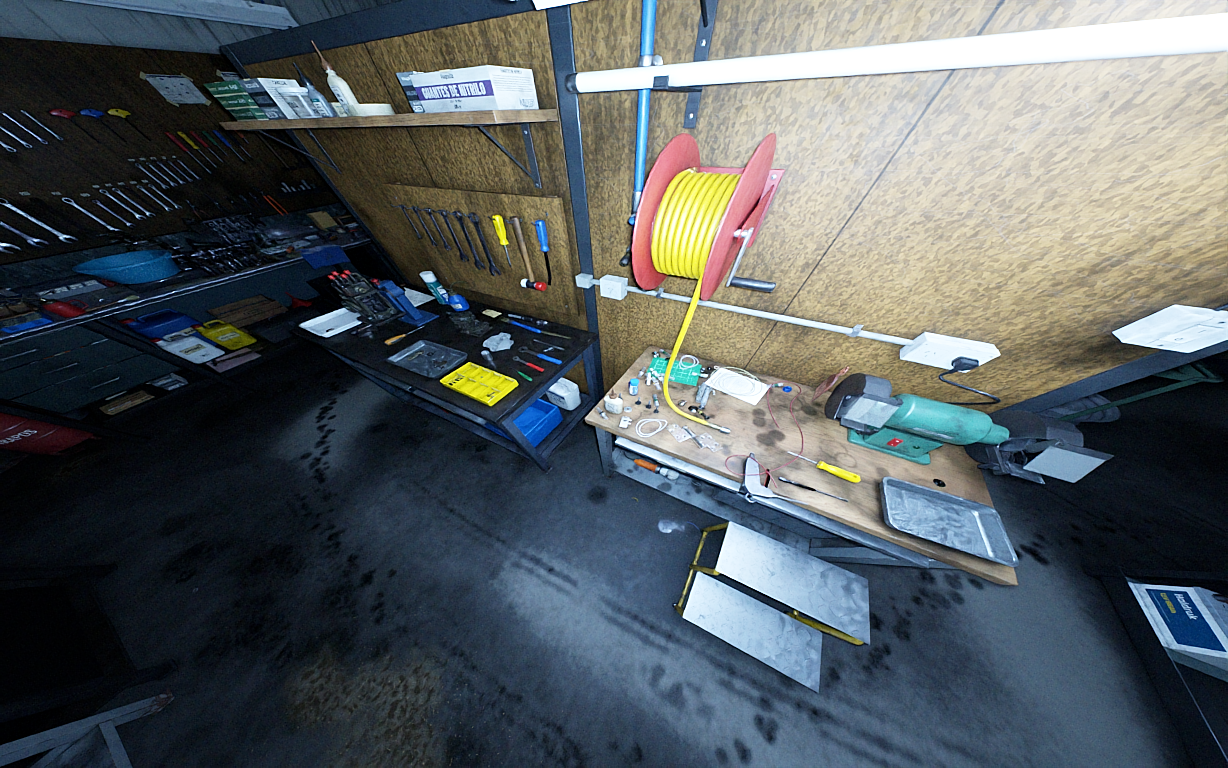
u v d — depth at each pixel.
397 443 1.765
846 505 0.665
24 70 1.495
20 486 1.611
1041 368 0.621
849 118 0.457
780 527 1.165
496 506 1.464
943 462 0.739
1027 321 0.566
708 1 0.424
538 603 1.168
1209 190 0.375
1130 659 1.011
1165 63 0.325
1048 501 1.416
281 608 1.176
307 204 2.561
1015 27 0.345
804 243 0.625
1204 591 0.944
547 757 0.887
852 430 0.802
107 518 1.466
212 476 1.628
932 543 0.603
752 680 0.996
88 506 1.516
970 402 0.754
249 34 1.982
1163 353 0.518
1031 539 1.295
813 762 0.868
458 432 1.815
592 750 0.895
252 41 0.822
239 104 0.852
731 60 0.379
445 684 1.007
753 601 0.998
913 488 0.672
